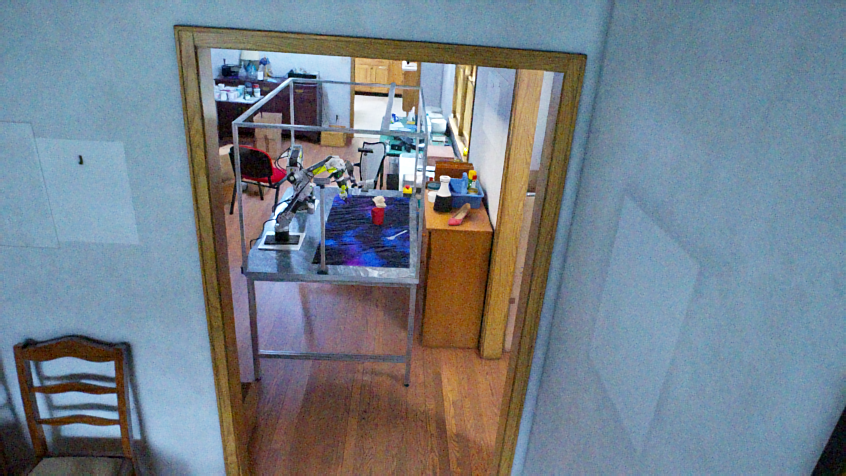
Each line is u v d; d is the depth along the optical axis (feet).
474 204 12.416
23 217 6.225
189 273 6.627
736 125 3.410
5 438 7.574
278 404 10.508
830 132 2.650
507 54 5.686
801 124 2.848
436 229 11.301
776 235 3.004
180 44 5.492
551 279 6.900
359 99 38.632
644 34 4.781
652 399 4.336
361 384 11.220
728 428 3.345
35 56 5.509
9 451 7.677
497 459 8.288
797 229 2.846
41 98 5.685
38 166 5.985
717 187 3.588
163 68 5.621
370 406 10.653
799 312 2.804
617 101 5.324
